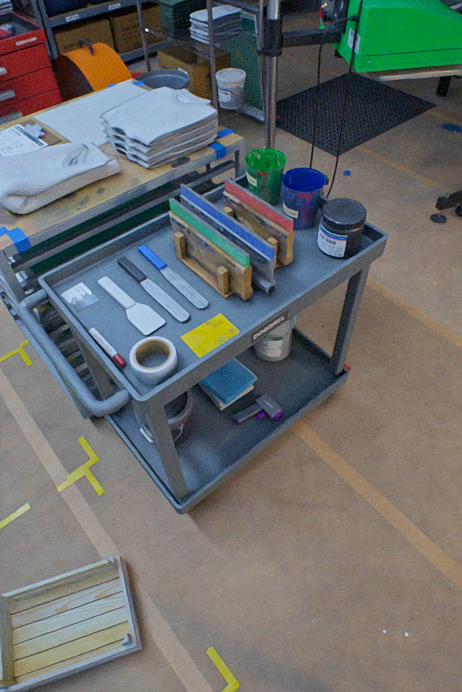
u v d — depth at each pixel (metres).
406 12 1.611
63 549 1.580
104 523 1.634
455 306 2.235
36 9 3.467
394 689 1.303
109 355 1.070
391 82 3.868
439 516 1.612
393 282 2.350
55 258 1.494
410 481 1.696
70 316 1.096
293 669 1.345
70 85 2.873
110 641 1.393
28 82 2.377
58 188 1.249
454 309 2.223
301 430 1.842
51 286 1.218
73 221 1.240
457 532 1.575
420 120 3.429
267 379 1.791
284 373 1.806
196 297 1.165
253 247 1.099
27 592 1.431
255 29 2.920
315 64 4.147
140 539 1.596
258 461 1.766
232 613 1.444
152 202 1.413
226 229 1.146
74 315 1.153
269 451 1.791
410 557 1.531
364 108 3.555
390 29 1.647
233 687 1.319
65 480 1.738
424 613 1.424
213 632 1.412
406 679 1.317
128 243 1.306
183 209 1.162
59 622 1.428
